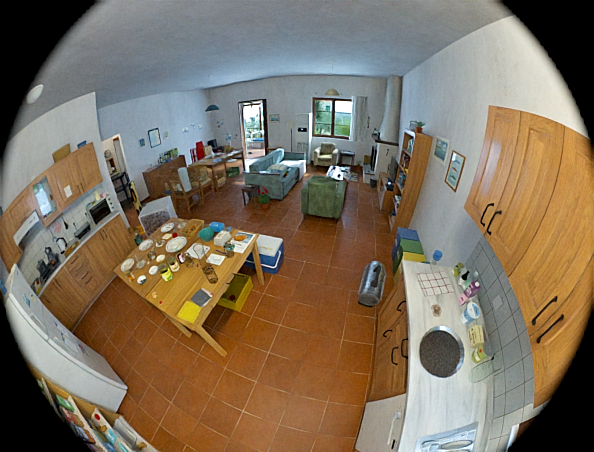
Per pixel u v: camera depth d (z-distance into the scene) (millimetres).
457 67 963
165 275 1261
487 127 575
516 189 422
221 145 6963
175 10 521
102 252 1815
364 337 1655
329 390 1235
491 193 623
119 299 1781
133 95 2596
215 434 795
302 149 5928
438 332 803
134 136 3431
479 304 825
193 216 3575
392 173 3604
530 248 319
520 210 396
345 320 1838
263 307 1986
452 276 1137
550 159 171
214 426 863
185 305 1124
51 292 760
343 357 1498
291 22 1263
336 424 952
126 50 728
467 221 1208
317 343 1638
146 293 1195
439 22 577
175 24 753
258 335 1703
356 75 4140
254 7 856
